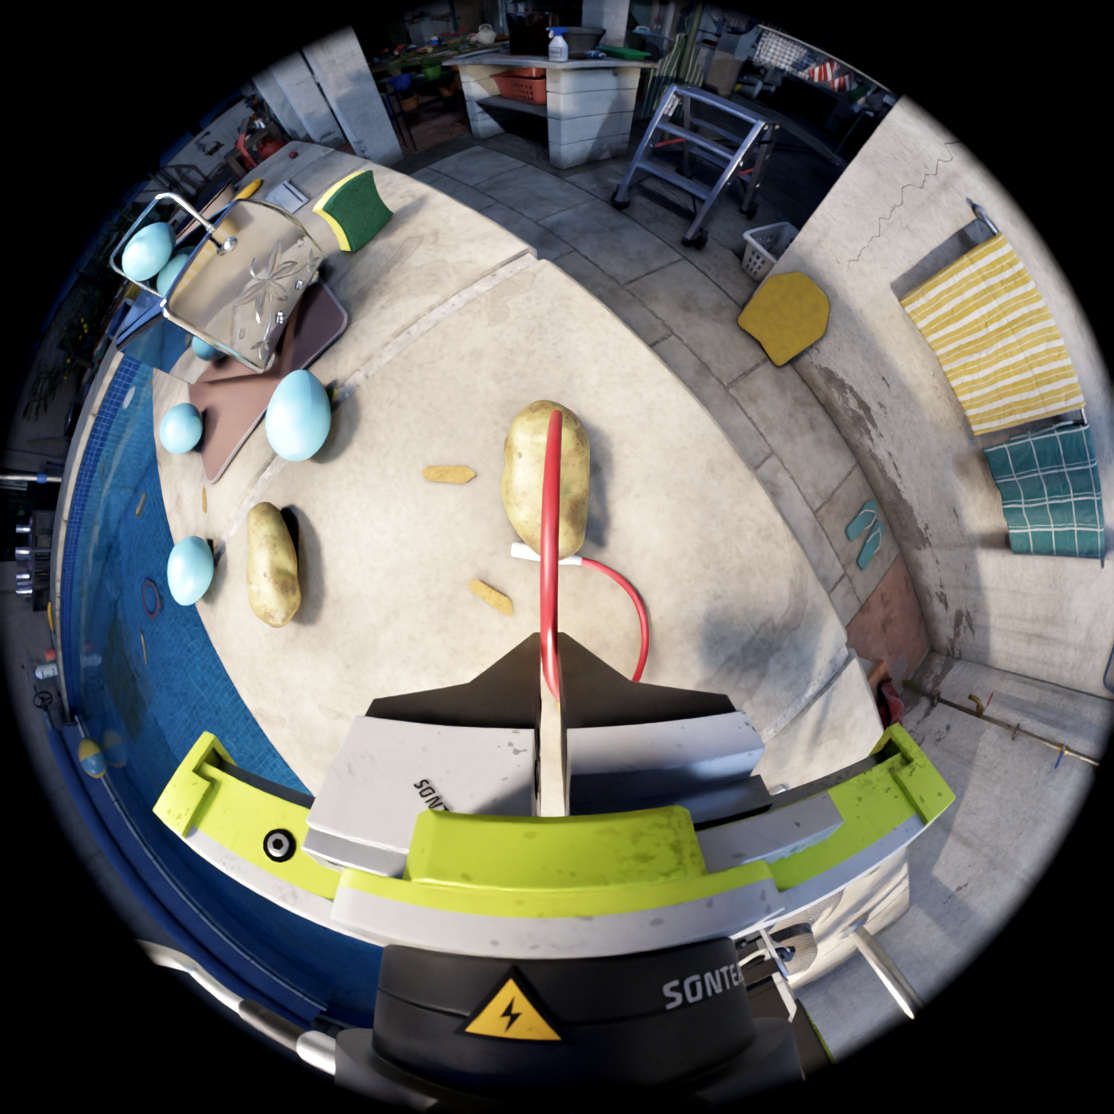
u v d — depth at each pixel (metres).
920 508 0.934
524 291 0.252
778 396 1.150
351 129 0.619
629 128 0.890
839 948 0.273
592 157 1.085
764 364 1.148
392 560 0.254
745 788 0.056
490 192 1.126
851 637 1.161
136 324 0.073
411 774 0.050
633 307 1.142
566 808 0.069
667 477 0.255
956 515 0.751
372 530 0.254
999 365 0.267
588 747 0.059
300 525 0.253
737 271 1.141
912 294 0.412
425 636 0.255
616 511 0.255
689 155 0.890
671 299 1.143
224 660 0.254
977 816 0.329
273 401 0.194
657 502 0.255
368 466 0.253
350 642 0.255
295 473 0.252
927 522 0.926
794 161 1.118
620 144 1.019
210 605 0.253
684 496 0.255
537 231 1.133
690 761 0.054
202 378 0.204
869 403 0.913
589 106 0.674
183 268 0.073
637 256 1.138
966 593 0.819
